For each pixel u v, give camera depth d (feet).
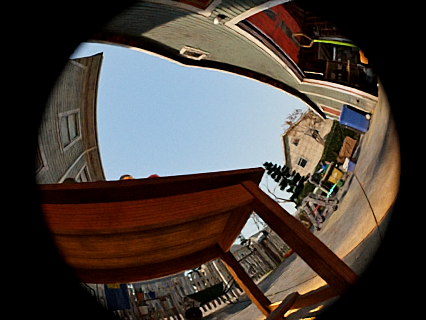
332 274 0.541
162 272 1.698
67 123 5.525
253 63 8.040
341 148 12.731
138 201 1.037
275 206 1.397
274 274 5.978
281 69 7.326
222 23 3.567
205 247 2.433
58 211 0.451
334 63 5.700
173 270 1.814
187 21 3.475
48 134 3.004
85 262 0.876
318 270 0.693
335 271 0.528
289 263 5.633
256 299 1.372
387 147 1.286
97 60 6.121
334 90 5.920
